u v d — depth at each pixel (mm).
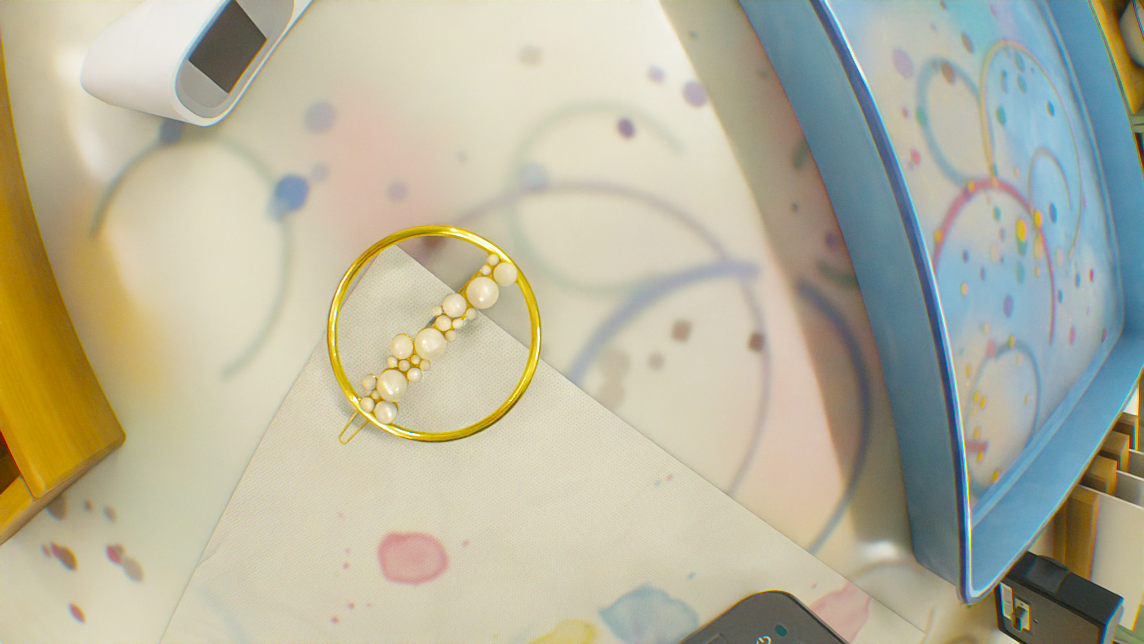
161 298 139
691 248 168
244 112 138
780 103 169
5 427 87
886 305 169
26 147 120
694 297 169
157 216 136
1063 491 179
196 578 146
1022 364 204
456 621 165
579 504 168
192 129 135
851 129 147
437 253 154
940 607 216
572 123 157
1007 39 188
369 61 144
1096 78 186
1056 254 206
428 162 151
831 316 180
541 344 162
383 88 146
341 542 155
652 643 179
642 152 162
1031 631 201
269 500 150
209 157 138
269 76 139
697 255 168
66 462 103
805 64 150
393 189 150
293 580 153
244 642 151
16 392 93
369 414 145
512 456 162
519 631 169
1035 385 209
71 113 123
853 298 182
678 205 166
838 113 149
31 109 118
